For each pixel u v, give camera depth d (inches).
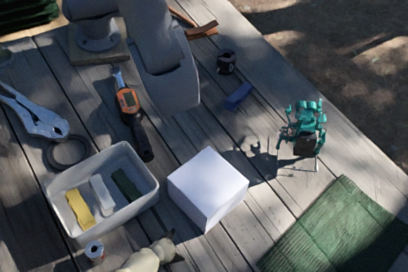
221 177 30.61
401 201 33.10
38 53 40.57
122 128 35.88
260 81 39.84
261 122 36.96
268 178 33.68
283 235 30.60
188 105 26.59
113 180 32.45
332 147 35.76
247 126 36.63
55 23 63.14
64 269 28.83
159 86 25.28
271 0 102.36
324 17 99.44
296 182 33.59
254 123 36.86
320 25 97.68
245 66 40.91
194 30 42.61
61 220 28.52
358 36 95.98
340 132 36.73
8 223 30.56
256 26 96.56
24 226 30.47
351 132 36.79
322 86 86.62
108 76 39.28
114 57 39.98
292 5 101.58
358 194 32.95
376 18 99.96
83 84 38.55
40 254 29.35
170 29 24.67
